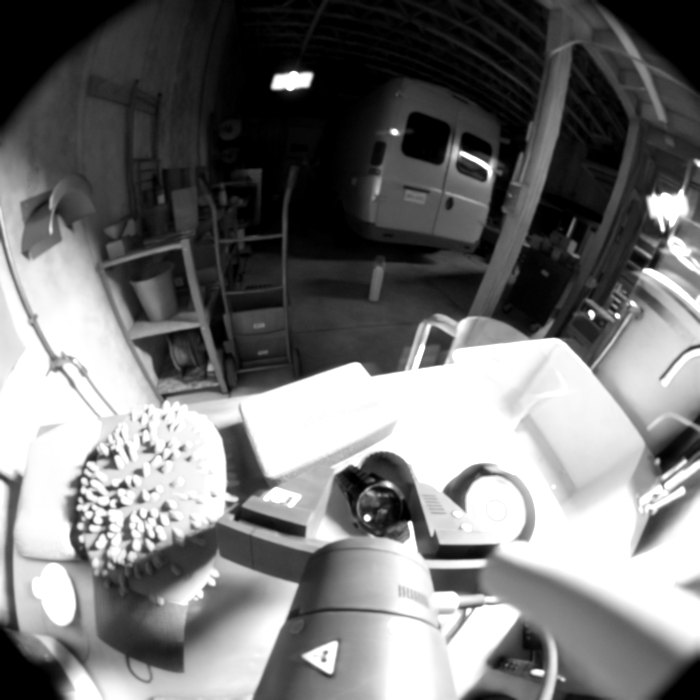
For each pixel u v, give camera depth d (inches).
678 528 5.69
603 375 24.38
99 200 18.49
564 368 27.11
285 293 48.88
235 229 79.96
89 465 5.52
